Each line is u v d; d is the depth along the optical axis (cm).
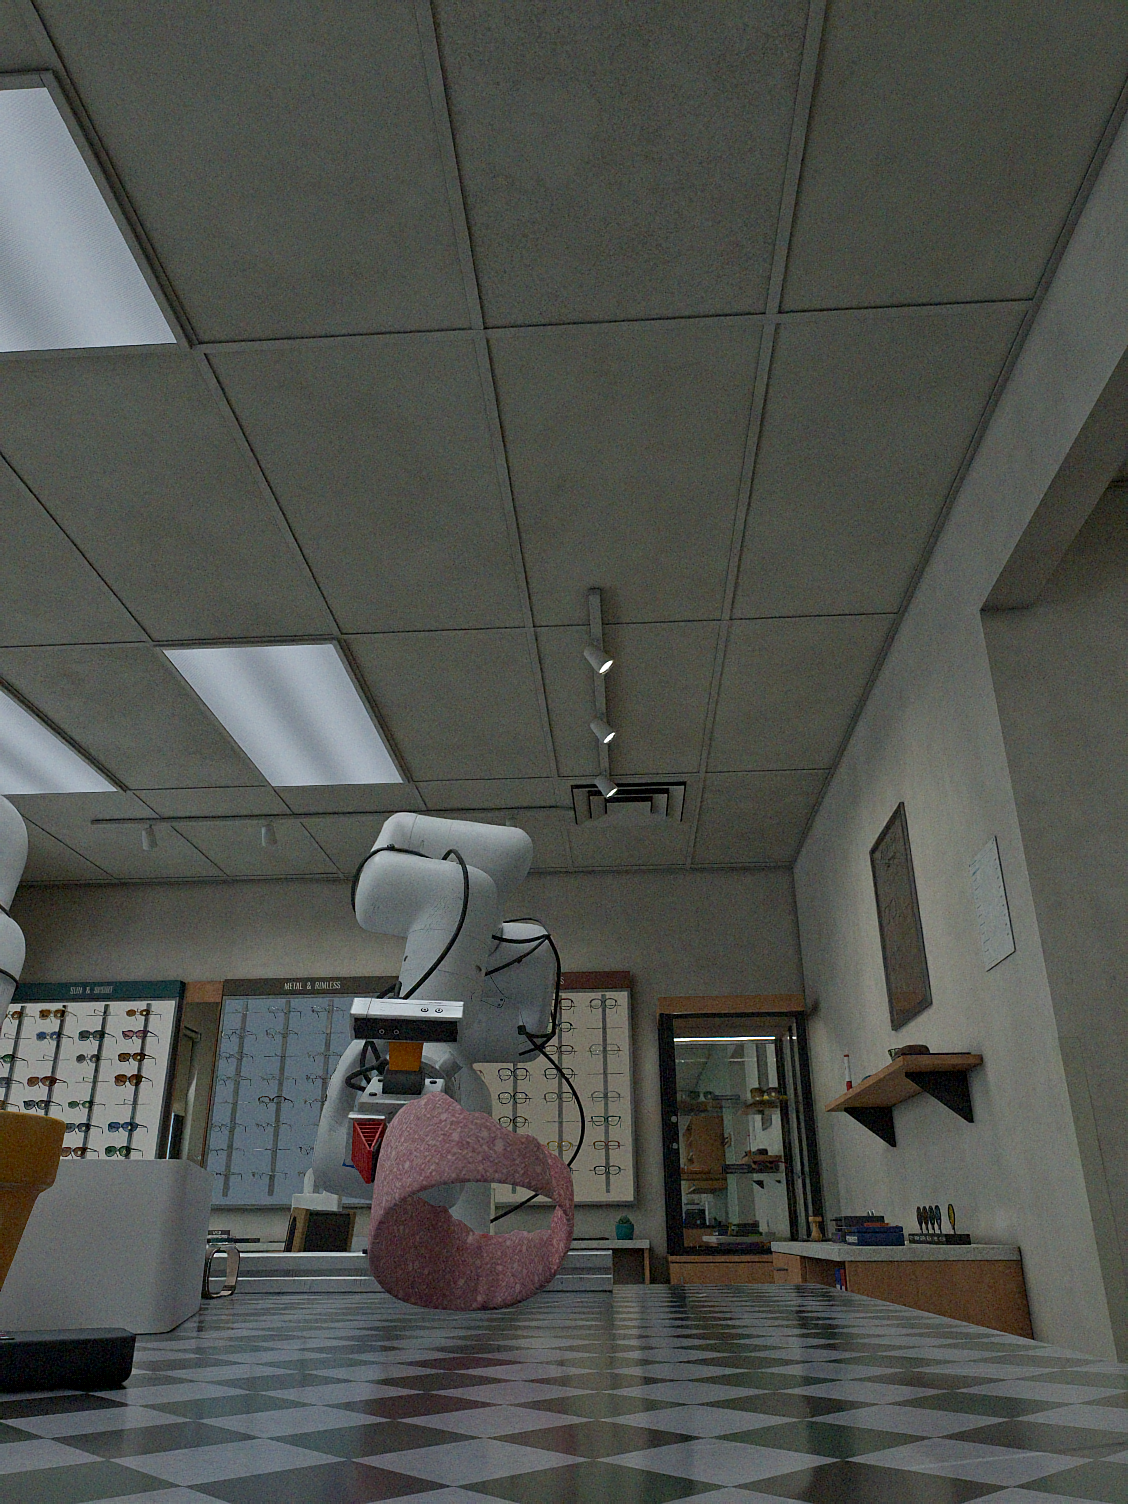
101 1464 32.3
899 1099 346.8
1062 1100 222.3
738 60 175.0
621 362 235.8
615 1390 46.4
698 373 239.0
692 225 203.7
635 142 188.1
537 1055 140.7
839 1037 454.5
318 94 179.7
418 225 203.2
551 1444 34.8
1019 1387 46.4
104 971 565.0
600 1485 29.2
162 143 187.6
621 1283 491.0
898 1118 359.1
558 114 183.3
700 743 420.7
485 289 217.2
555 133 186.4
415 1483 29.6
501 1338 69.4
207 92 179.3
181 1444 35.3
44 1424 39.2
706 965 547.1
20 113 181.2
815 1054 513.8
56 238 204.0
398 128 185.4
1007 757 248.9
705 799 475.7
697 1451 33.5
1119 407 199.2
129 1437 36.6
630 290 217.7
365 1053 100.5
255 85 178.2
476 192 196.9
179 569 307.8
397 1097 83.0
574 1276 122.7
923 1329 73.2
